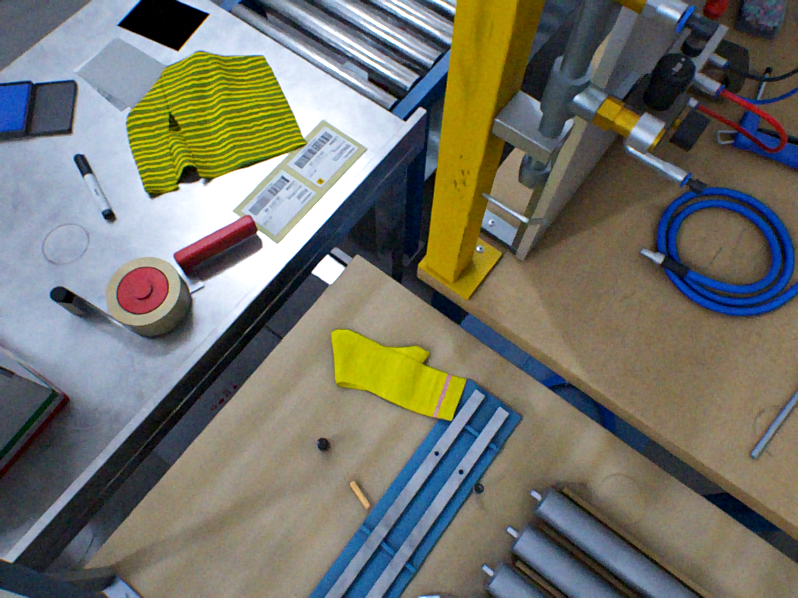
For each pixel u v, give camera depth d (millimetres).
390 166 979
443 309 1029
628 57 546
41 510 797
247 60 1073
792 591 755
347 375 854
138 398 854
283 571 768
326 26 1251
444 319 897
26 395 766
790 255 865
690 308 848
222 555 775
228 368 1460
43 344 885
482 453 817
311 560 772
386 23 1254
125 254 941
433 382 858
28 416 792
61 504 743
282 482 809
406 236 1757
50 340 888
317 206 972
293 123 1032
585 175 894
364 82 1195
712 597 739
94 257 939
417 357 859
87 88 1066
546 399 850
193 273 923
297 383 861
